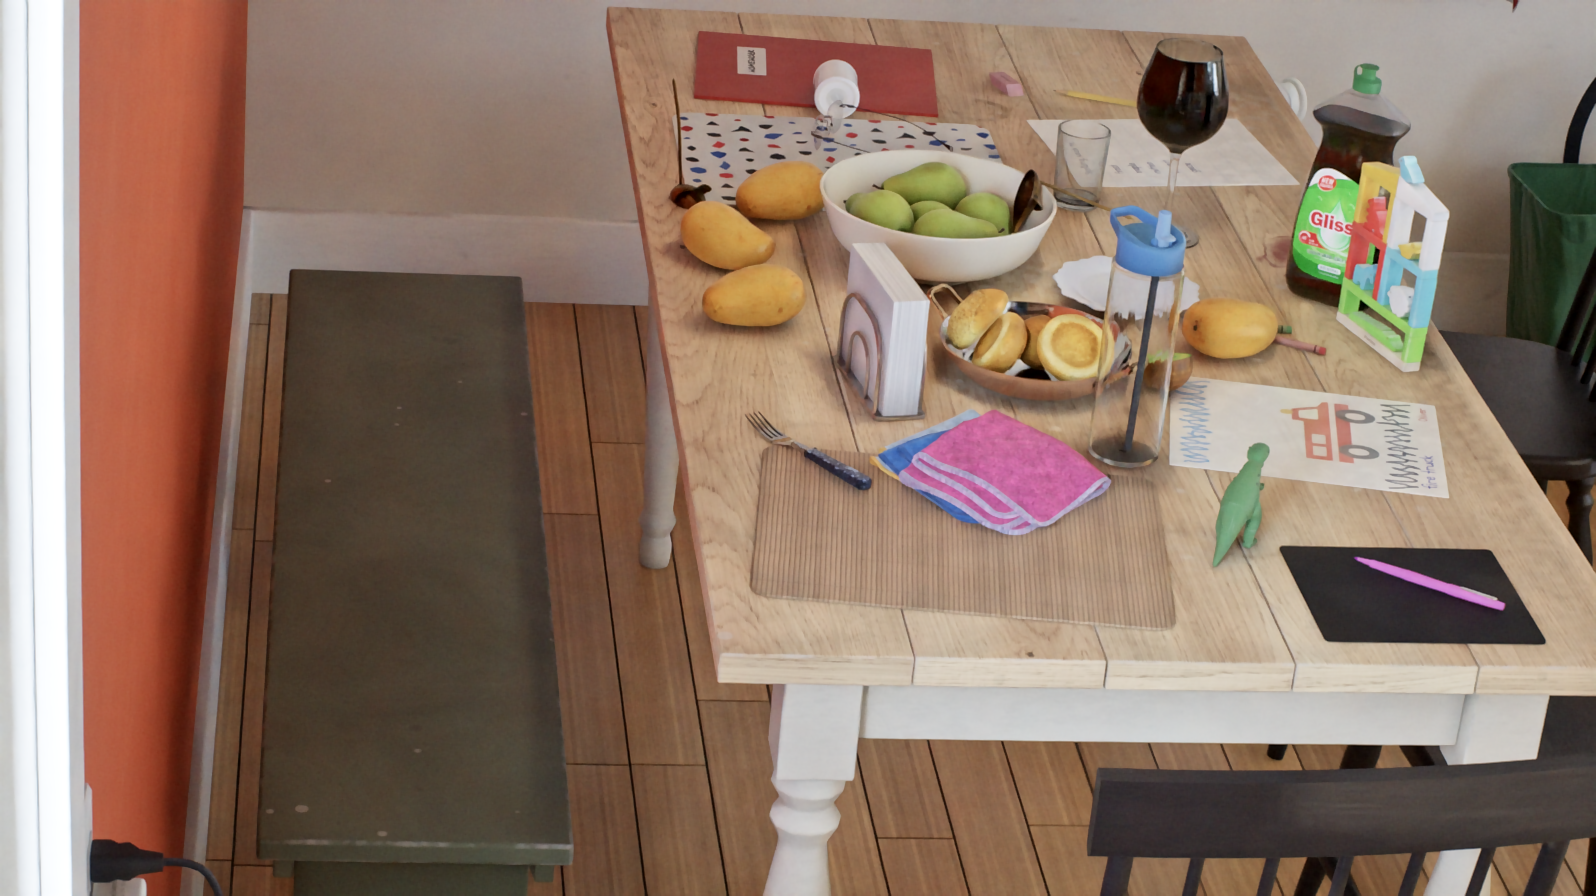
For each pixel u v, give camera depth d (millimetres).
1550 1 5501
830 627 3042
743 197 3844
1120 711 3168
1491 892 4162
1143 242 3314
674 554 4772
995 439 3320
